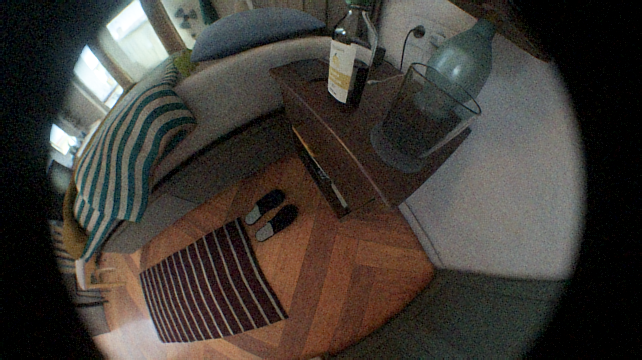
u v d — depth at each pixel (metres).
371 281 0.538
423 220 0.533
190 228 0.614
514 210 0.142
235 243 0.593
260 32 0.235
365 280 0.542
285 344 0.408
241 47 0.255
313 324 0.459
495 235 0.206
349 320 0.465
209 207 0.669
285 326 0.451
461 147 0.256
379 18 0.211
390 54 0.284
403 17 0.162
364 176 0.145
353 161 0.151
